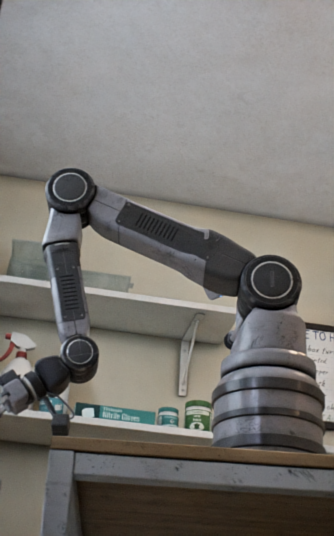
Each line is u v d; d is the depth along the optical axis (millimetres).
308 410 1360
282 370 1373
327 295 3348
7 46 2694
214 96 2844
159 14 2548
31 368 2835
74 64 2748
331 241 3454
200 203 3382
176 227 1530
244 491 1097
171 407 2862
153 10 2536
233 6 2507
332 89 2787
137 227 1529
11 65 2766
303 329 1452
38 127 3029
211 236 1517
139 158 3153
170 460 1086
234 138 3027
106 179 3276
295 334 1431
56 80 2816
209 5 2509
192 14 2542
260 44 2632
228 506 1272
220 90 2818
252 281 1470
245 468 1087
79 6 2537
